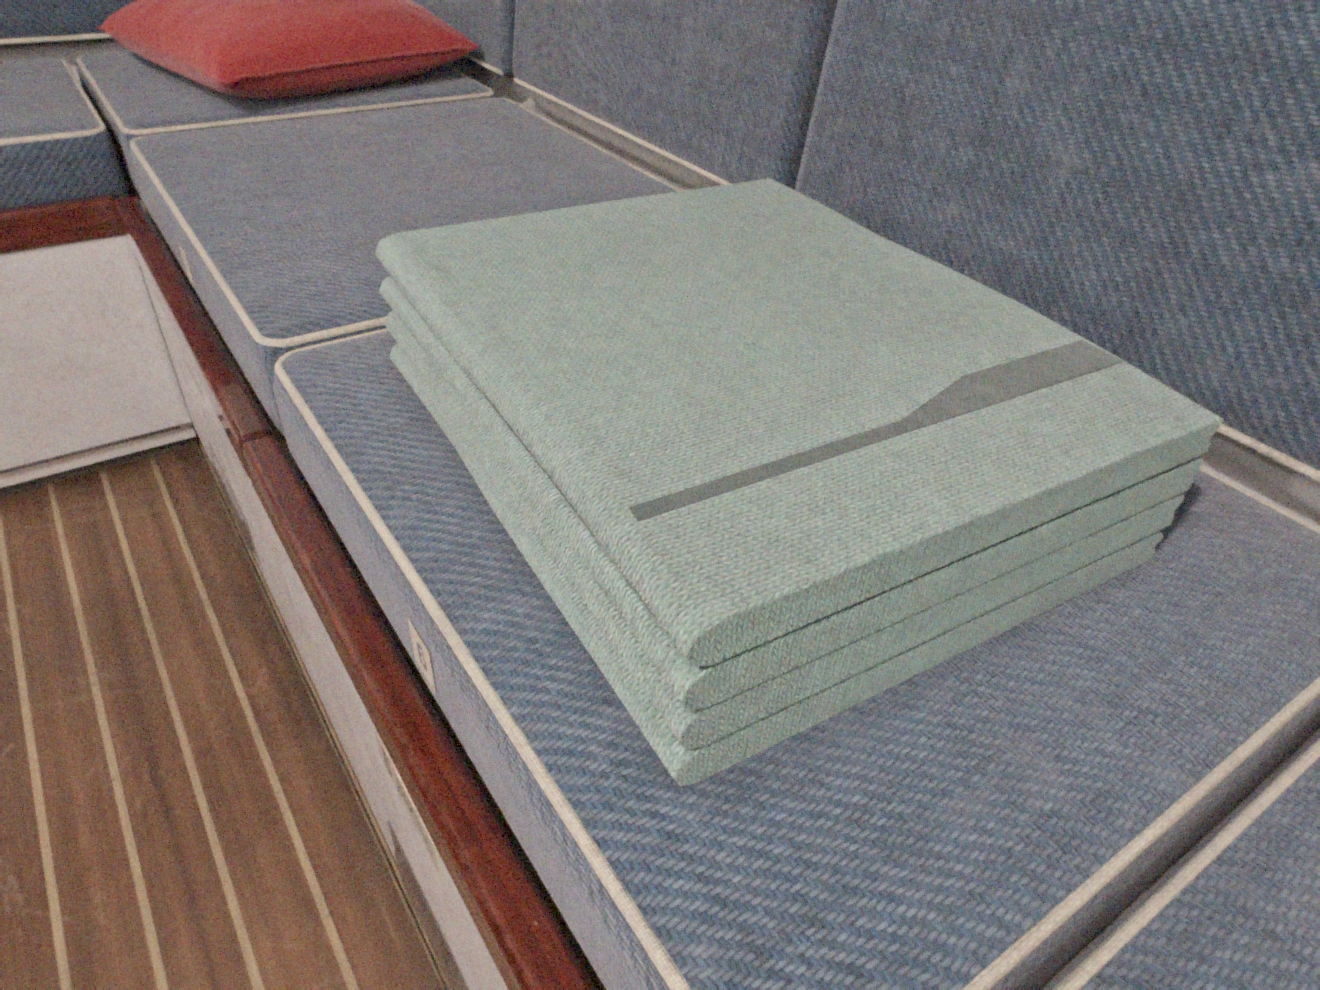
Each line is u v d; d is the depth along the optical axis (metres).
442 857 0.458
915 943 0.327
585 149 1.081
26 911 0.768
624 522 0.358
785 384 0.447
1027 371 0.472
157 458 1.296
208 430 1.032
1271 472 0.630
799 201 0.674
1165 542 0.523
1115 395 0.461
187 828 0.837
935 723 0.409
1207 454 0.664
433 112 1.178
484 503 0.522
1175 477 0.462
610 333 0.483
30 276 1.070
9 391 1.123
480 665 0.428
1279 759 0.473
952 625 0.422
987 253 0.700
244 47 1.078
